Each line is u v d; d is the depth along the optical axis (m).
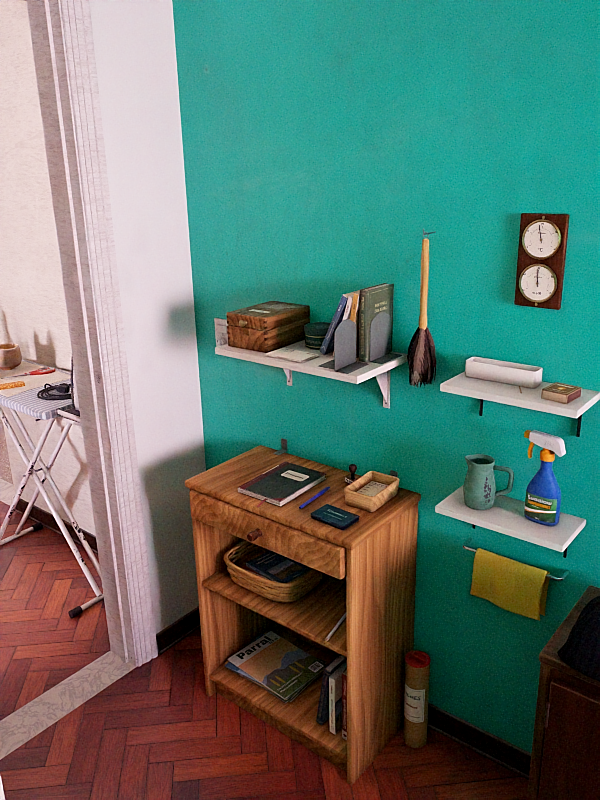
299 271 2.133
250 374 2.381
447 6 1.650
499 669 2.058
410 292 1.913
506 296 1.746
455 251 1.800
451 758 2.154
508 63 1.599
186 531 2.645
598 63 1.486
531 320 1.723
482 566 1.921
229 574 2.312
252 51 2.029
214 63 2.127
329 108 1.920
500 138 1.654
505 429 1.843
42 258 2.977
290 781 2.090
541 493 1.722
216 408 2.535
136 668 2.566
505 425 1.840
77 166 2.024
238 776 2.112
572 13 1.492
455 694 2.187
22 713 2.372
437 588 2.122
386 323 1.930
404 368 1.989
